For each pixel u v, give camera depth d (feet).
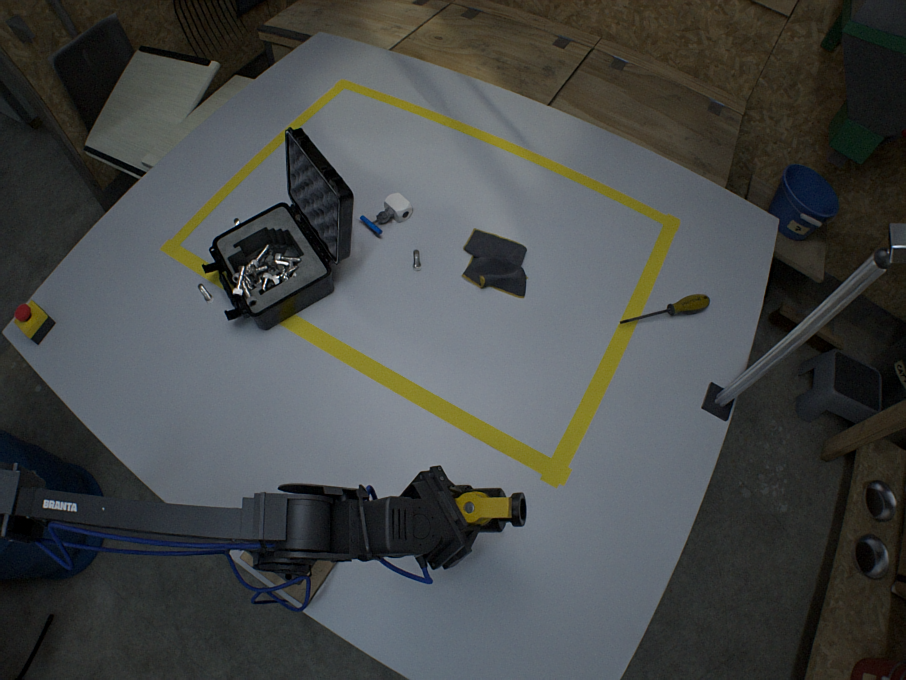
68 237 7.352
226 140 4.113
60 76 5.115
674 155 4.701
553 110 4.315
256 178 3.889
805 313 6.862
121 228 3.671
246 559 2.557
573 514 2.761
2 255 7.206
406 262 3.520
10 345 6.397
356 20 5.764
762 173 5.961
